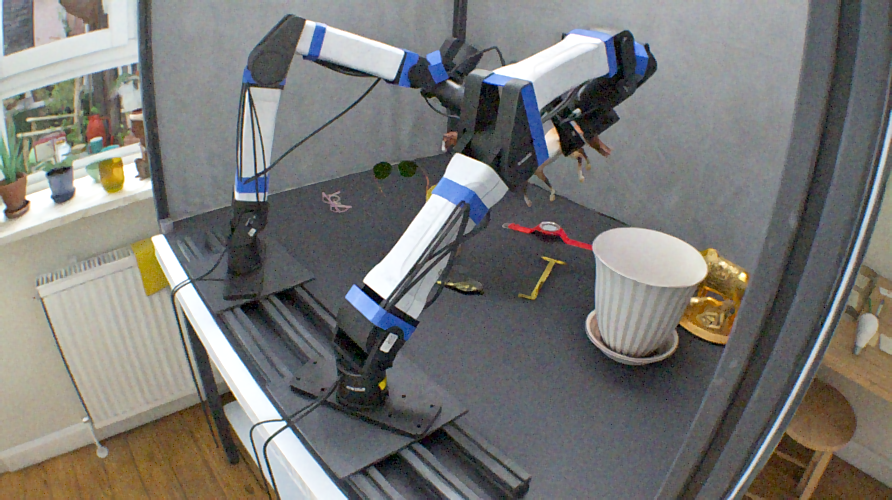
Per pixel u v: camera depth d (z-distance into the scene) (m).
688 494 0.215
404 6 1.400
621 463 0.645
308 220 1.234
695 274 0.798
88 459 1.429
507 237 1.209
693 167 1.123
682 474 0.208
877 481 1.423
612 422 0.714
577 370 0.815
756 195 1.021
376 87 1.454
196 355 1.327
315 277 1.015
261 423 0.624
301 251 1.102
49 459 1.371
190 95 1.107
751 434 0.177
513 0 1.370
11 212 1.082
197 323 0.862
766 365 0.168
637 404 0.746
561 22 1.276
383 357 0.620
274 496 1.469
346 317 0.631
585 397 0.760
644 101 1.174
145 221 1.429
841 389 1.561
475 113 0.644
